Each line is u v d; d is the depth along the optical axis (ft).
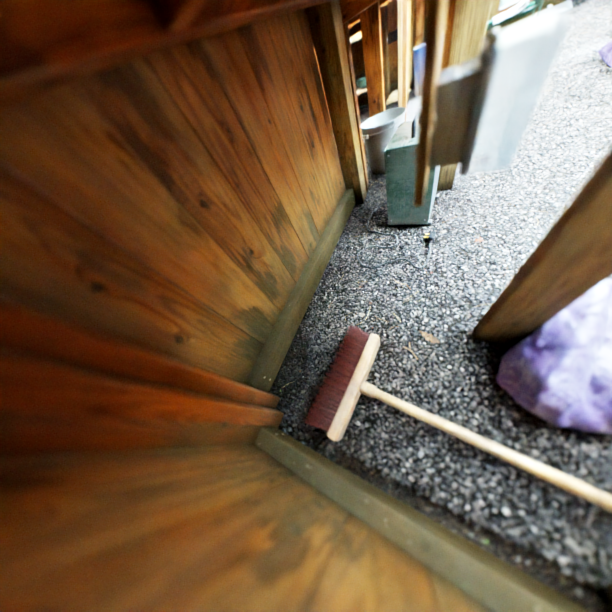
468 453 1.288
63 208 0.792
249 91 1.470
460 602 0.751
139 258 1.060
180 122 1.113
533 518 1.028
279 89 1.730
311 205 2.518
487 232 2.208
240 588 0.493
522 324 1.261
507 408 1.338
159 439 0.917
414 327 1.938
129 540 0.488
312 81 2.127
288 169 2.022
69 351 0.695
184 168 1.179
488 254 2.042
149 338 1.162
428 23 0.623
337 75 2.181
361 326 2.158
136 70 0.907
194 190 1.255
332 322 2.352
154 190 1.066
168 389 0.987
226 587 0.481
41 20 0.469
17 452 0.547
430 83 0.740
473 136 0.877
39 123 0.701
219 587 0.475
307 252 2.611
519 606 0.743
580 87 3.037
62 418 0.623
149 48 0.701
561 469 1.083
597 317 1.005
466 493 1.178
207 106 1.227
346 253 2.945
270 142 1.747
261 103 1.587
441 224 2.550
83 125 0.798
